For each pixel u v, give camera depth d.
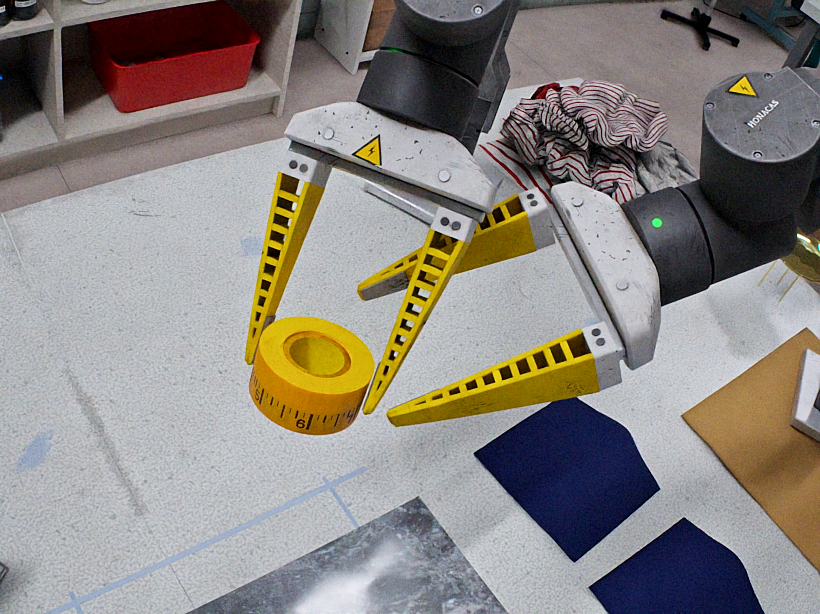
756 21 3.942
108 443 0.669
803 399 0.896
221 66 2.133
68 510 0.617
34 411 0.668
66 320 0.741
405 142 0.399
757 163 0.341
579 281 0.424
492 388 0.386
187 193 0.898
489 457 0.756
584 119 0.982
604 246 0.407
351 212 0.942
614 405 0.843
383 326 0.838
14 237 0.791
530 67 2.951
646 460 0.803
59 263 0.784
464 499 0.723
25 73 2.071
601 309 0.404
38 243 0.794
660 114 1.039
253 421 0.723
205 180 0.919
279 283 0.429
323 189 0.440
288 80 2.509
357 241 0.912
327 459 0.716
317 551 0.653
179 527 0.636
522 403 0.398
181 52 2.303
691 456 0.821
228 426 0.713
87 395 0.694
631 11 3.611
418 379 0.803
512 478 0.747
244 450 0.701
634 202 0.413
